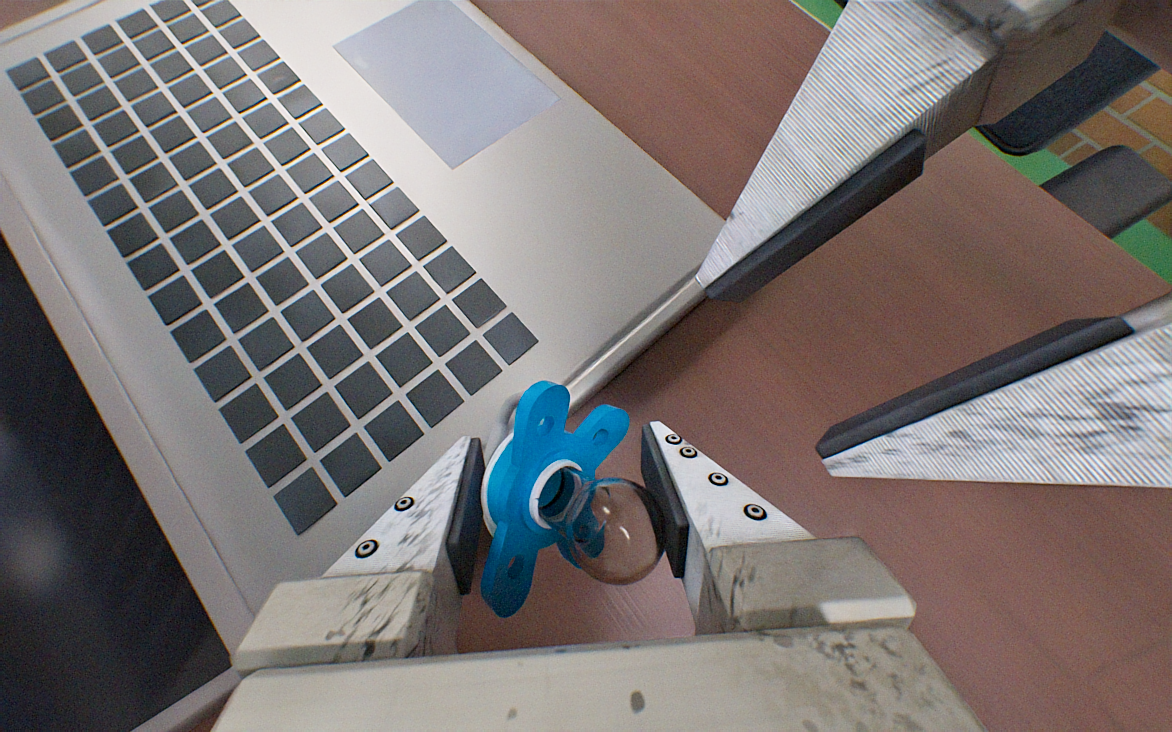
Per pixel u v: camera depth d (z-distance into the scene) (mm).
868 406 169
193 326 157
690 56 230
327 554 134
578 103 196
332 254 167
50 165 180
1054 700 138
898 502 157
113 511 118
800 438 165
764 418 167
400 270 166
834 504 157
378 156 184
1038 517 156
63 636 94
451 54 204
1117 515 157
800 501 157
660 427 95
